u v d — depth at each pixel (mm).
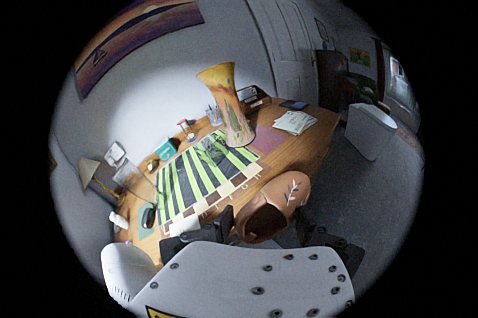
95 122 220
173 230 228
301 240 70
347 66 899
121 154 393
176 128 567
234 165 340
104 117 258
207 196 288
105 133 296
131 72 253
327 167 909
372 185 492
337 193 690
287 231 673
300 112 432
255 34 435
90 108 157
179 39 286
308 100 1159
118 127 346
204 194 294
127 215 309
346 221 483
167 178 402
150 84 359
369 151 621
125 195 434
